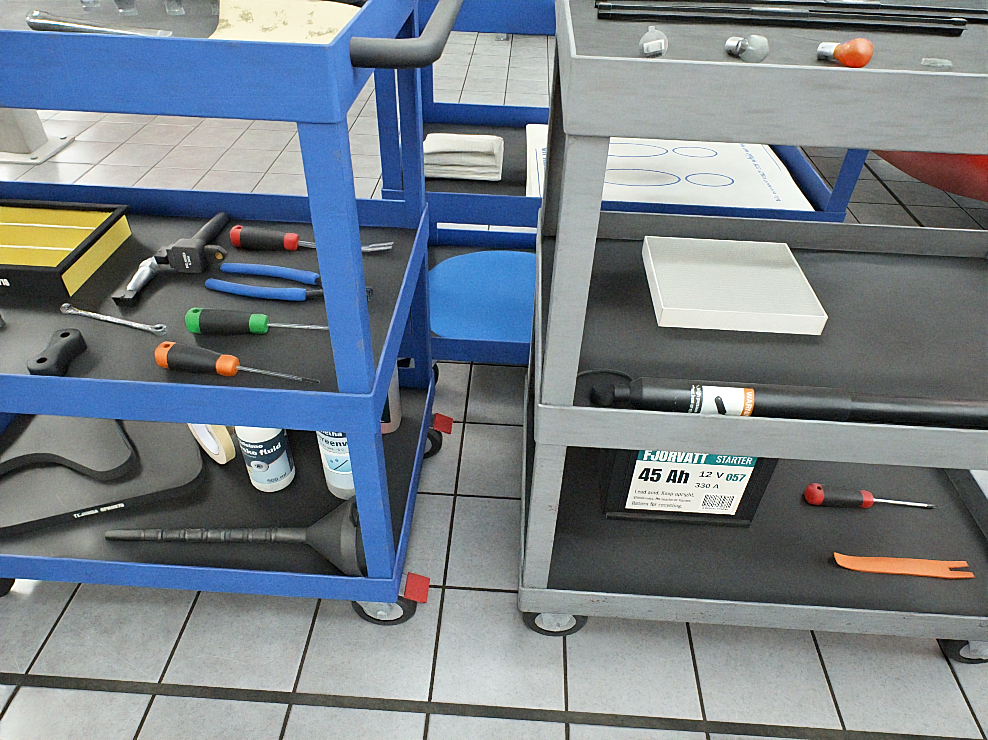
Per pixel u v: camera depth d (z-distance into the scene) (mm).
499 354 1346
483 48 3608
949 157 1679
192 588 948
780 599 954
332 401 701
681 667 1021
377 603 1003
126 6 693
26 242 925
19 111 2298
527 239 1677
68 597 1081
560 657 1028
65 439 1151
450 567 1144
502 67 3354
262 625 1054
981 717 977
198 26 675
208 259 948
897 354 847
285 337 838
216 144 2508
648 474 993
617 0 785
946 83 472
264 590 941
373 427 723
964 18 786
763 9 741
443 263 1622
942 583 982
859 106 485
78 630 1039
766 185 1250
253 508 1050
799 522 1060
